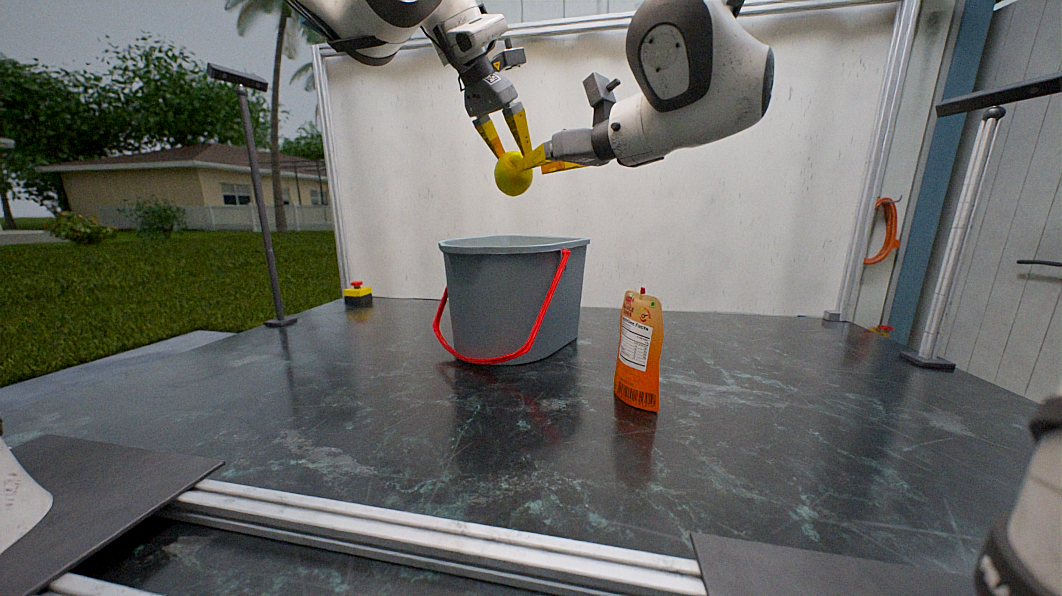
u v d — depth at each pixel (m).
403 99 1.212
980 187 0.682
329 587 0.314
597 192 1.153
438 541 0.325
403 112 1.222
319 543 0.348
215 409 0.600
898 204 1.540
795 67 0.981
